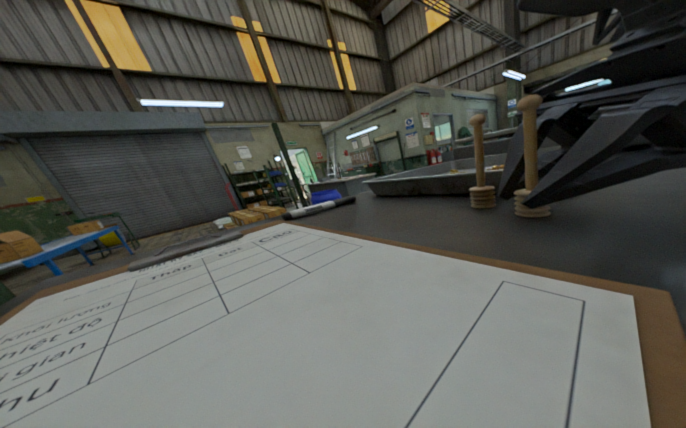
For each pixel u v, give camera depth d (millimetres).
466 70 6708
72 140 3845
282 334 78
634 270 83
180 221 4881
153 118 4182
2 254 1500
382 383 54
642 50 108
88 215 4039
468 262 104
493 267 96
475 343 61
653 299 66
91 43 4017
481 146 182
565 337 58
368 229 197
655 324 58
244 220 2180
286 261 147
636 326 57
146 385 67
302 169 7525
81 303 138
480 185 195
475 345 60
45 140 3669
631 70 120
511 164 162
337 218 265
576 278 81
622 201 155
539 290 77
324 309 88
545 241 117
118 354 83
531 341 58
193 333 88
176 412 56
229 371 66
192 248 212
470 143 5506
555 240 116
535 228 136
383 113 4846
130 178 4335
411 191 321
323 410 51
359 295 93
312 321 82
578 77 142
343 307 87
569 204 168
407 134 4611
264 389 58
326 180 3207
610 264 89
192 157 4907
